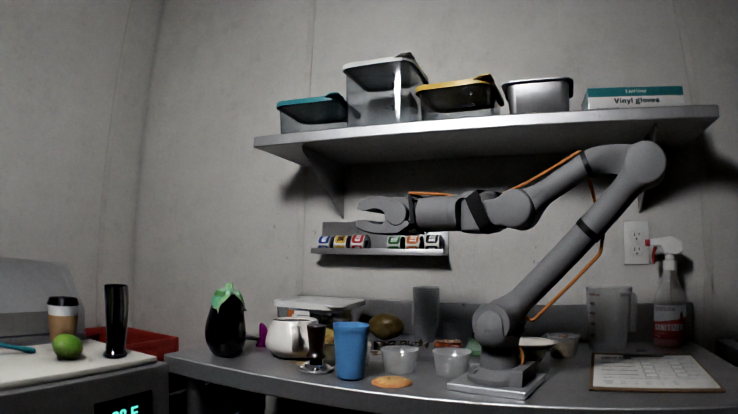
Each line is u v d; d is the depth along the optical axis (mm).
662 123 892
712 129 1062
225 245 1606
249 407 1342
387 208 874
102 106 1649
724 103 1054
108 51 1666
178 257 1686
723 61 1064
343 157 1357
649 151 618
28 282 890
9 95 1276
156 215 1759
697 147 1073
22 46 1310
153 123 1838
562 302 1168
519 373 687
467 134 1070
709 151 1060
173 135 1780
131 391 763
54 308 781
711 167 1054
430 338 1241
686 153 1085
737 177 1021
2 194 1258
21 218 1321
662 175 609
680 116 850
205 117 1724
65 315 790
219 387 1205
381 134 1107
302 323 948
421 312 1288
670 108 860
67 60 1488
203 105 1737
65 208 1489
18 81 1305
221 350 906
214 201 1650
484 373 724
